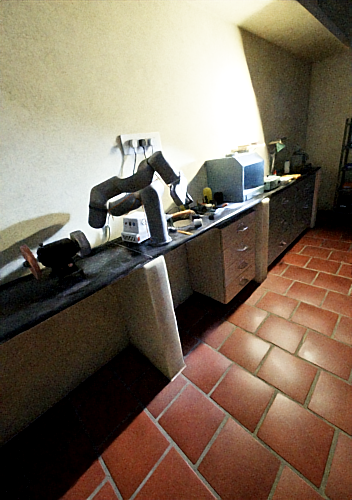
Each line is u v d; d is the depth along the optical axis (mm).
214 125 1777
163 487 867
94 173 1159
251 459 905
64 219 1096
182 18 1366
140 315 1226
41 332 1120
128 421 1105
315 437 940
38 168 977
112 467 947
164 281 1070
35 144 953
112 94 1148
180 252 1775
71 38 973
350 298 1665
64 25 946
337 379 1143
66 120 1020
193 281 1890
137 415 1124
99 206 949
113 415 1141
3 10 807
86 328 1299
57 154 1020
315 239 2656
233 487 839
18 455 1040
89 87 1063
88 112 1081
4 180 901
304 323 1511
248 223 1700
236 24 1726
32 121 930
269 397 1112
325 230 2851
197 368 1317
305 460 879
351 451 883
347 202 3044
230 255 1593
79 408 1201
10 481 954
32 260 782
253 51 1966
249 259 1838
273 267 2220
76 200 1119
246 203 1628
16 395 1091
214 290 1736
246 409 1077
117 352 1503
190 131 1599
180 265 1806
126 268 932
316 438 937
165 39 1309
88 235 1199
